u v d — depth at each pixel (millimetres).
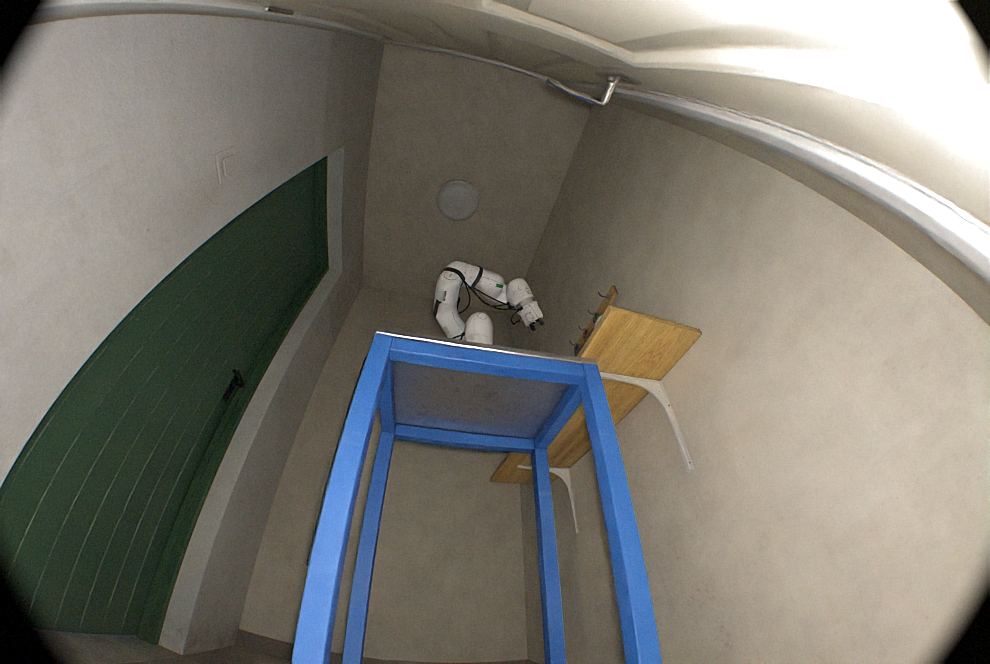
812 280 431
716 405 614
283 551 1096
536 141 1840
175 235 528
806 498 357
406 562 1253
